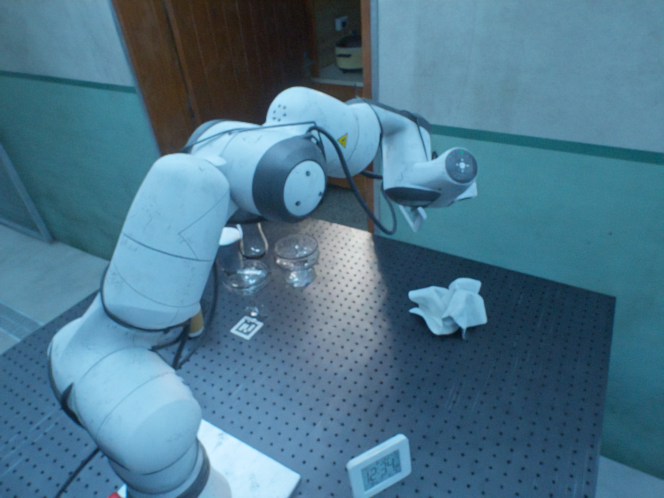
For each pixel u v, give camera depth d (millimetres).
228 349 1055
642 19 887
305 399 927
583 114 1030
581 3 921
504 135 1146
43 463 845
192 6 1794
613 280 1212
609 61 951
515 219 1258
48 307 2451
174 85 1848
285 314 1142
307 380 967
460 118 1179
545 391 909
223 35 1980
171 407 477
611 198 1099
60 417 927
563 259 1251
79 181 2407
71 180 2446
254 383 969
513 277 1209
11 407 955
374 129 697
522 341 1022
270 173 500
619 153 1037
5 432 905
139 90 1752
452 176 811
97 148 2139
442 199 919
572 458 793
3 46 2064
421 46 1128
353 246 1382
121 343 540
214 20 1914
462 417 878
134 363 515
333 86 2804
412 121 846
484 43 1052
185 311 520
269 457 828
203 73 1926
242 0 2036
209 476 681
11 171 2672
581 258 1223
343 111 625
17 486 811
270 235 1455
